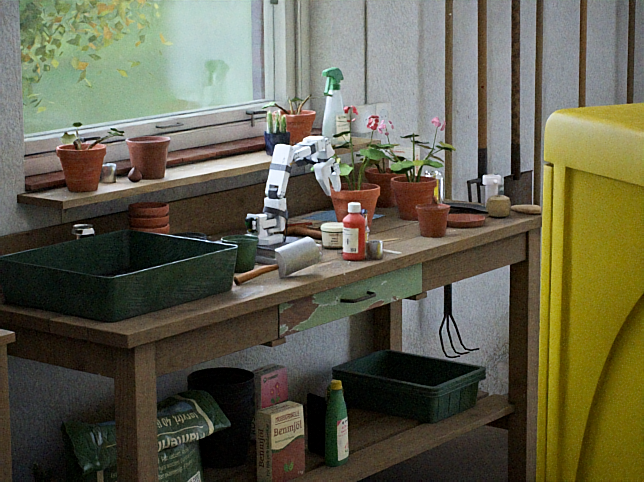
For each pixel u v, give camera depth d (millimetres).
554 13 6532
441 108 5997
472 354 6324
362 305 4699
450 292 6016
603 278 4151
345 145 5142
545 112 6556
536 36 6329
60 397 4688
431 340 6100
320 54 5502
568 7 6610
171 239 4488
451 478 5587
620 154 4020
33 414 4615
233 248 4327
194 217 5007
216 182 5103
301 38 5484
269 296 4318
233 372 4988
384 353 5655
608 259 4126
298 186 5375
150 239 4533
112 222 4743
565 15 6598
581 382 4272
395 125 5791
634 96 7105
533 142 6509
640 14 7072
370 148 5052
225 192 5104
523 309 5395
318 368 5593
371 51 5641
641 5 7071
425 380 5575
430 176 5354
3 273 4220
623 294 4085
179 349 4131
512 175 6253
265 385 5094
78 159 4477
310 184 5422
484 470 5663
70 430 4276
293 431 4761
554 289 4312
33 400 4610
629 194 4029
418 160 5243
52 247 4382
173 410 4544
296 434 4772
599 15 6805
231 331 4276
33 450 4629
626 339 4122
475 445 5921
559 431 4359
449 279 5030
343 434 4888
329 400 4875
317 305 4539
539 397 4417
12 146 4458
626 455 4164
